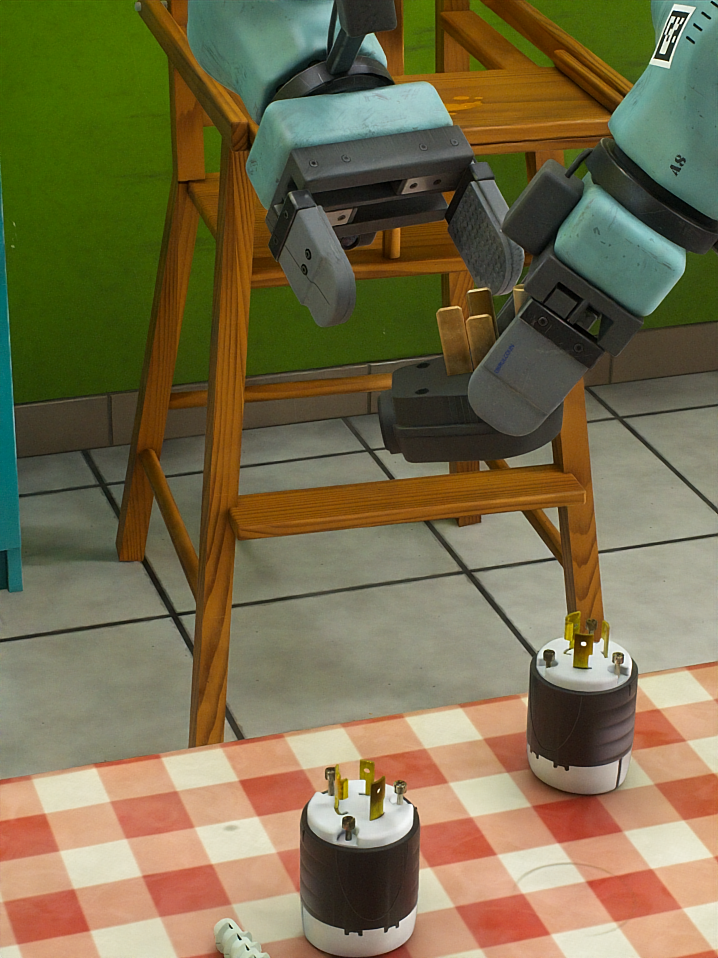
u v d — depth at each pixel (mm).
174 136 2781
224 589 2597
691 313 3675
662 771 1280
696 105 1010
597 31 3420
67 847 1208
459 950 1134
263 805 1246
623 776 1263
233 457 2553
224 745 1299
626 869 1197
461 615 2990
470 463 3154
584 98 2432
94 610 2991
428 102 1171
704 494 3320
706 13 1007
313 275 1117
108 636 2930
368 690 2819
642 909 1166
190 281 3378
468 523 3217
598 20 3413
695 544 3178
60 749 2691
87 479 3340
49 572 3083
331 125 1144
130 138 3259
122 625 2956
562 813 1242
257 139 1158
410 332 3528
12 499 2953
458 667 2871
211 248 3367
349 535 3190
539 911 1163
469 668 2869
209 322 3415
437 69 2851
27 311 3317
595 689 1229
